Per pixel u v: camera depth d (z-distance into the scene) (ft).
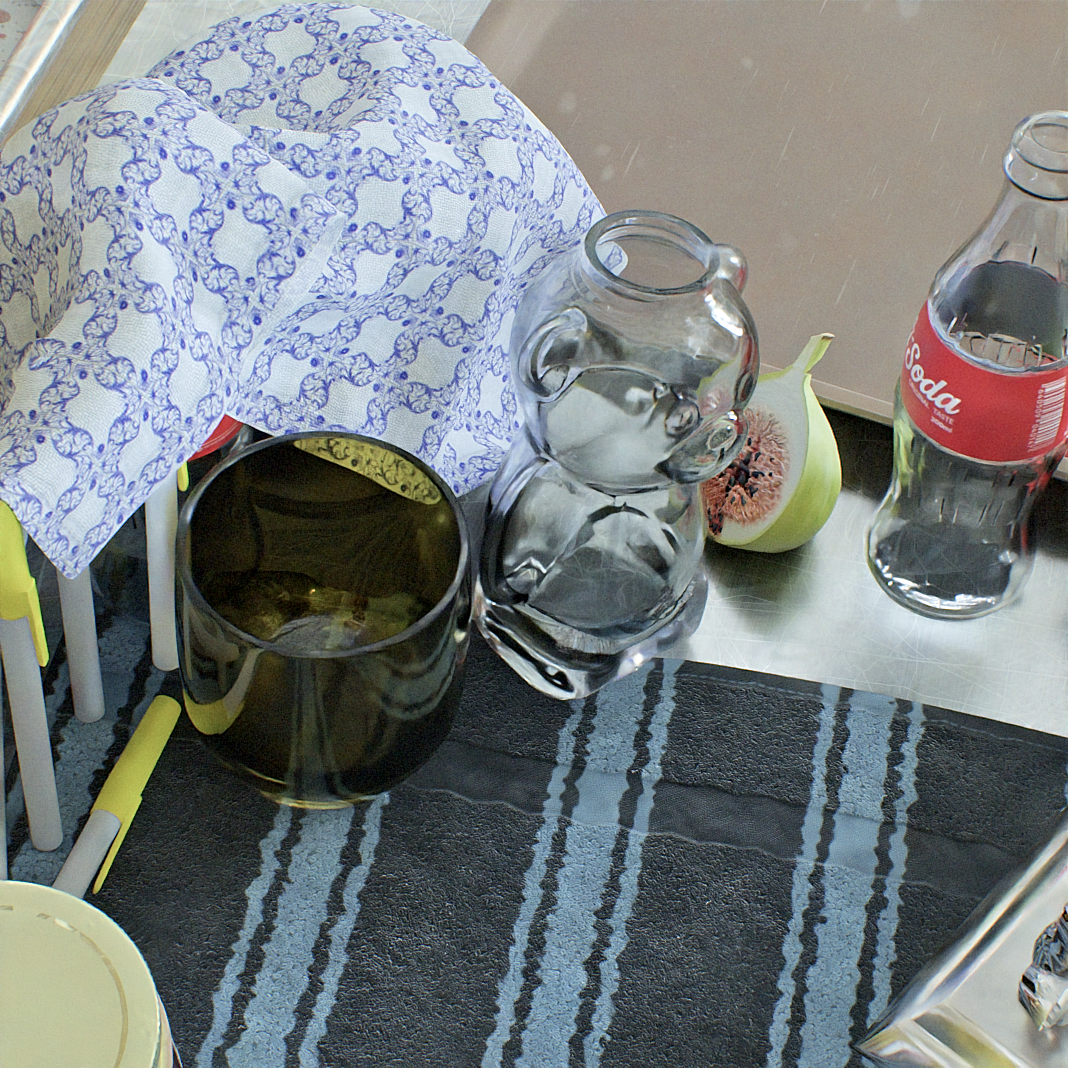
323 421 2.367
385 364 2.400
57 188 2.161
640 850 2.385
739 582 2.612
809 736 2.479
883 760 2.466
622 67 3.087
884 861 2.394
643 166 2.979
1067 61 3.144
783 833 2.407
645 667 2.519
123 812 2.347
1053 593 2.628
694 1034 2.268
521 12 3.073
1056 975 2.150
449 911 2.334
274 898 2.331
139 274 2.066
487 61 3.005
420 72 2.445
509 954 2.309
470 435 2.547
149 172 2.096
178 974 2.276
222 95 2.433
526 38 3.082
